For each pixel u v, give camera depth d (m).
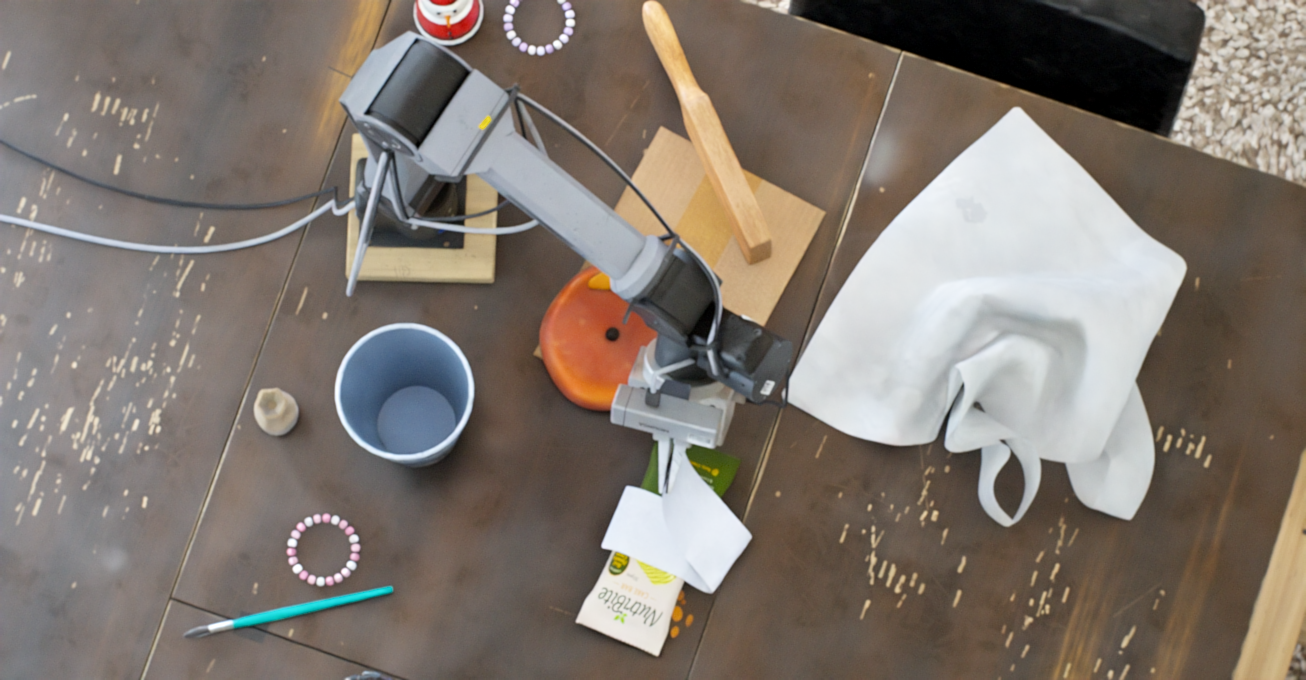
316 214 3.463
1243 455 3.426
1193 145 4.427
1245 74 4.445
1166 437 3.430
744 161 3.490
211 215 3.487
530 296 3.467
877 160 3.488
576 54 3.514
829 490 3.425
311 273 3.474
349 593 3.412
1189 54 3.466
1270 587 3.692
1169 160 3.484
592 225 3.107
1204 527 3.412
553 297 3.466
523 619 3.405
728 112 3.500
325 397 3.450
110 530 3.427
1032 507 3.419
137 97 3.512
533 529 3.422
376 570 3.416
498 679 3.393
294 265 3.476
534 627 3.403
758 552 3.414
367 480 3.433
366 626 3.405
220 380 3.455
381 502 3.429
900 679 3.388
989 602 3.401
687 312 3.138
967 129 3.493
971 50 3.592
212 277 3.475
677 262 3.136
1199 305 3.455
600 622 3.386
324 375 3.454
